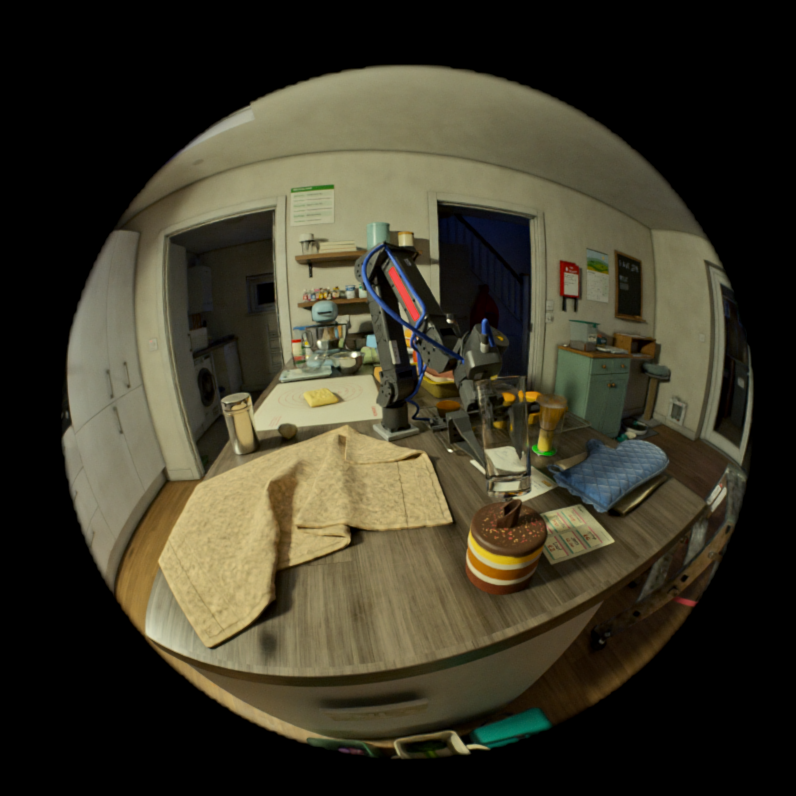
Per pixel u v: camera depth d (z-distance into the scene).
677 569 0.975
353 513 0.418
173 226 1.389
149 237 1.345
